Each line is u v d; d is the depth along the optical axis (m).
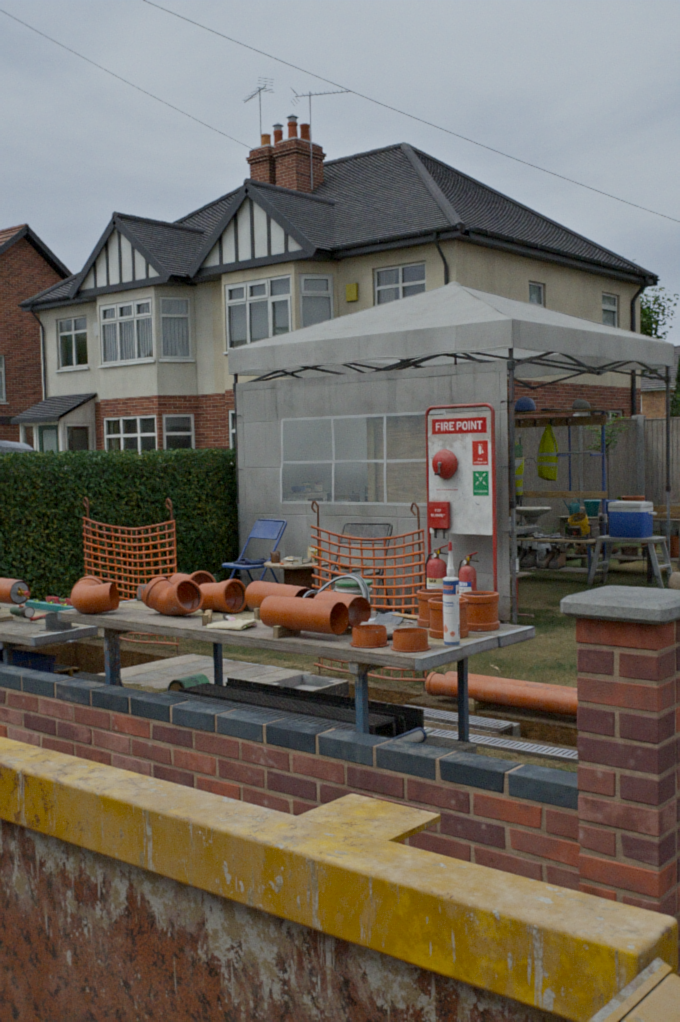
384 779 3.149
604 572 10.741
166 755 3.771
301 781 3.364
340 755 3.254
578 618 2.654
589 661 2.643
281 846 1.022
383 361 11.752
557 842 2.794
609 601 2.575
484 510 8.107
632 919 0.843
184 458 9.741
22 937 1.343
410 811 1.131
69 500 8.931
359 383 9.014
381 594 8.997
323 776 3.303
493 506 8.048
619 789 2.615
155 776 3.818
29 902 1.329
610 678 2.613
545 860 2.823
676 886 2.648
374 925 0.951
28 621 4.864
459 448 8.218
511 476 8.163
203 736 3.643
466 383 8.342
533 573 11.605
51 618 4.568
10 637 4.538
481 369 8.260
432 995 0.937
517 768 2.925
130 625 4.025
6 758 1.337
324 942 1.015
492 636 3.514
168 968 1.165
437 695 5.896
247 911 1.080
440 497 8.356
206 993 1.127
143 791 1.193
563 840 2.785
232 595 4.238
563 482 15.355
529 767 2.921
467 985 0.913
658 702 2.538
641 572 11.655
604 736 2.632
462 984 0.916
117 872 1.212
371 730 3.672
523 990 0.856
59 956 1.294
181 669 6.983
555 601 9.590
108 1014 1.238
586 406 10.725
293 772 3.388
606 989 0.809
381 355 8.812
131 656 7.690
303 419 9.436
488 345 8.165
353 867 0.966
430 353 8.525
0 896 1.370
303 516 9.489
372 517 9.036
